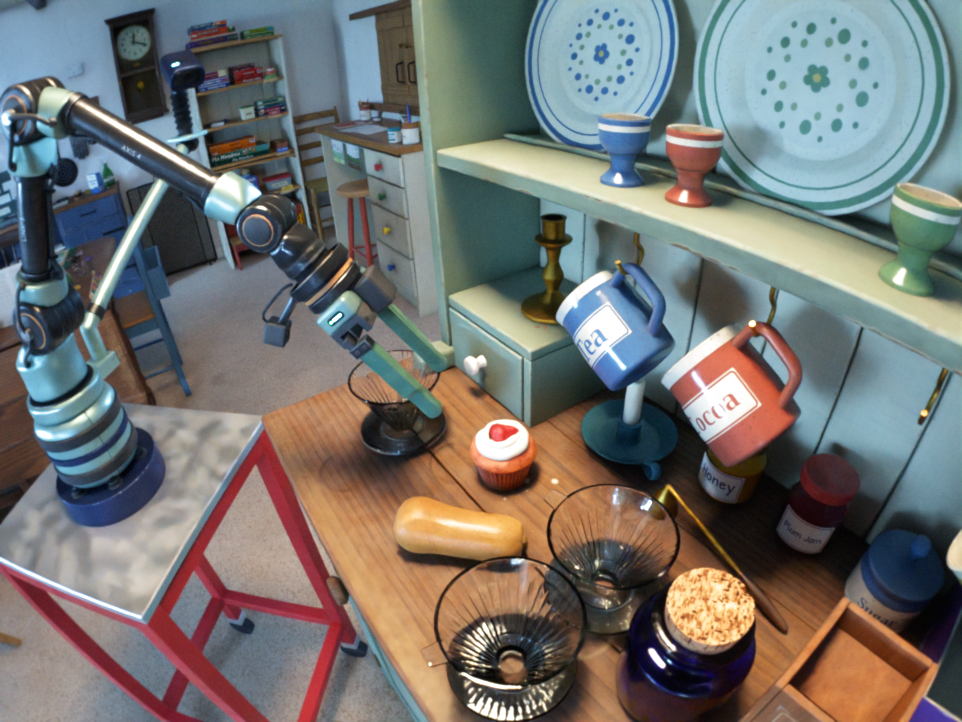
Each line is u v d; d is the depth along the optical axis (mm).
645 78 507
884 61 316
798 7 359
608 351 471
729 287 552
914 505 422
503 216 754
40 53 2363
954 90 283
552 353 650
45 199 446
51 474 698
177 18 2823
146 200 764
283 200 462
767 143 423
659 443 644
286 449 672
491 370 720
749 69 419
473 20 590
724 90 435
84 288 1587
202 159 3307
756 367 380
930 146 296
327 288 467
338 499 596
